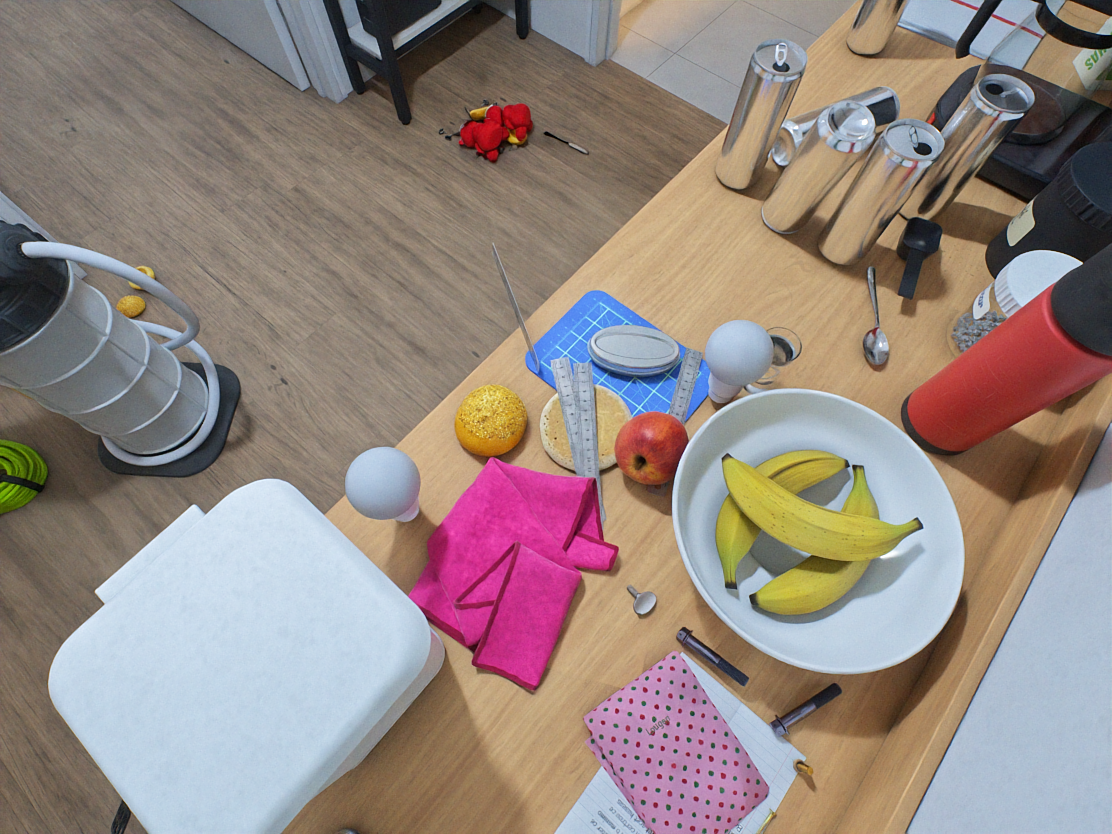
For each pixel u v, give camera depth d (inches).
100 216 73.39
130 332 49.75
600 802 18.15
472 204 74.53
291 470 59.77
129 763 11.53
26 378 43.74
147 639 12.47
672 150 78.62
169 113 81.02
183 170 76.66
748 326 19.89
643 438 20.25
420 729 18.97
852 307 25.81
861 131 21.91
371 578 13.14
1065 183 22.53
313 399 63.09
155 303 68.07
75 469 59.69
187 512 14.06
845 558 18.28
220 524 13.49
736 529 19.42
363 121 80.57
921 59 32.68
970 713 17.08
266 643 12.45
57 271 41.59
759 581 20.18
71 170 76.56
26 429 61.48
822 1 92.10
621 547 21.42
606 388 23.48
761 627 18.69
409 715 19.14
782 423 21.49
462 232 72.65
